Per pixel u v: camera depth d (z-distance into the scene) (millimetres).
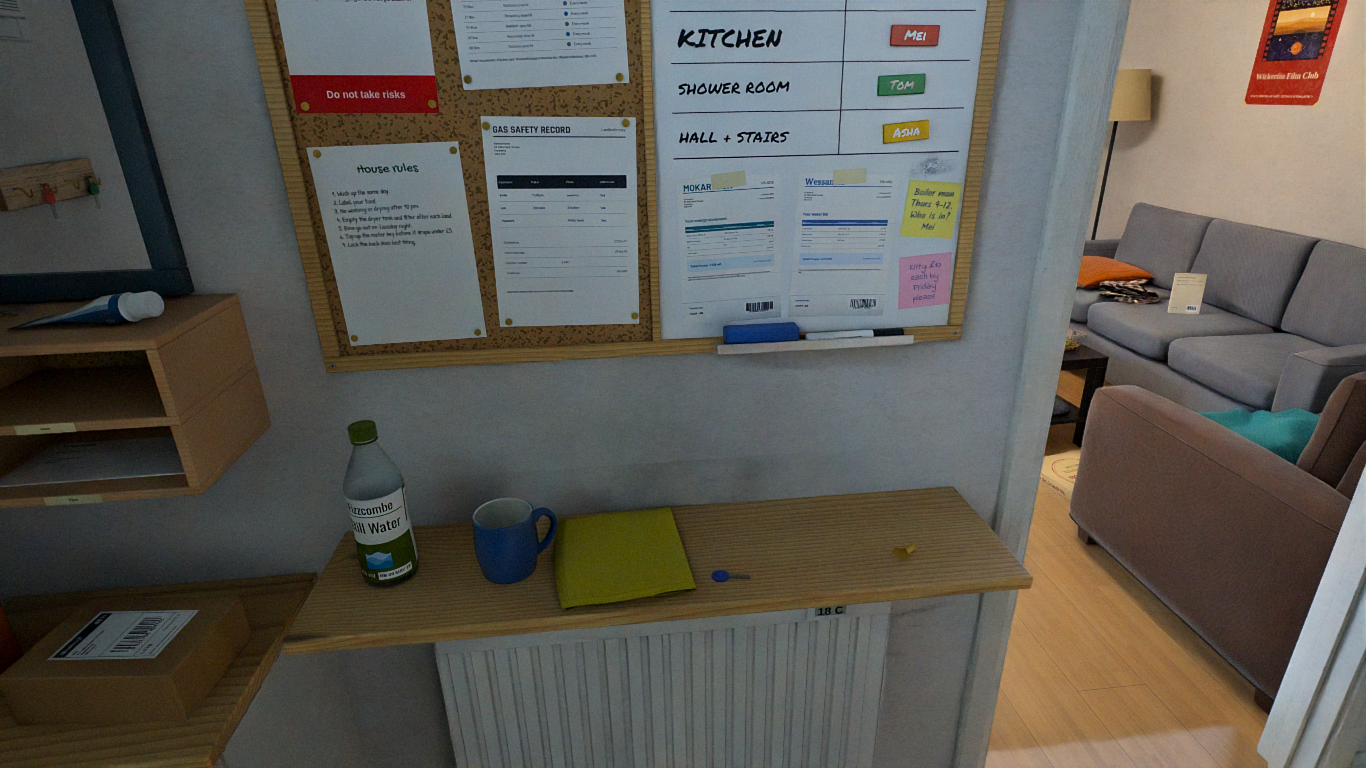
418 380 1009
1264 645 1751
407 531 951
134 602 937
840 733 1223
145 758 797
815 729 1212
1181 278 3426
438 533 1073
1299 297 3117
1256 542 1757
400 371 1001
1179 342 3141
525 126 889
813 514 1104
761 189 950
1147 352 3314
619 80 880
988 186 997
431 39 843
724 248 975
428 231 923
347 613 910
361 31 832
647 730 1178
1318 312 3030
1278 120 3572
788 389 1079
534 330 989
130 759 796
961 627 1296
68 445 931
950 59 917
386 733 1239
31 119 828
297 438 1021
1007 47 931
